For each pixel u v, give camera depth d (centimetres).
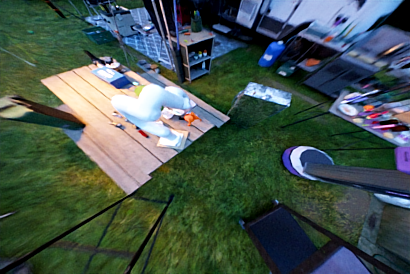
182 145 72.9
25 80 170.2
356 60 154.2
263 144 155.5
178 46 134.2
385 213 128.3
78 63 196.2
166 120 81.3
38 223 101.2
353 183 84.2
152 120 33.1
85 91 86.6
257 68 236.2
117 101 30.4
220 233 109.3
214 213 115.1
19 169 118.5
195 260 98.9
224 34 289.1
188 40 132.6
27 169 118.8
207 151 144.6
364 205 132.4
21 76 172.9
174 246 102.3
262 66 241.0
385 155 166.5
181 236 105.8
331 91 195.7
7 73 172.7
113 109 81.6
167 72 205.9
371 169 77.2
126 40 239.6
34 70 180.8
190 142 75.3
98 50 215.9
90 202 110.7
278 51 203.4
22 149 126.9
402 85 81.1
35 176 116.9
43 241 96.5
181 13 267.1
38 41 210.7
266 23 211.2
